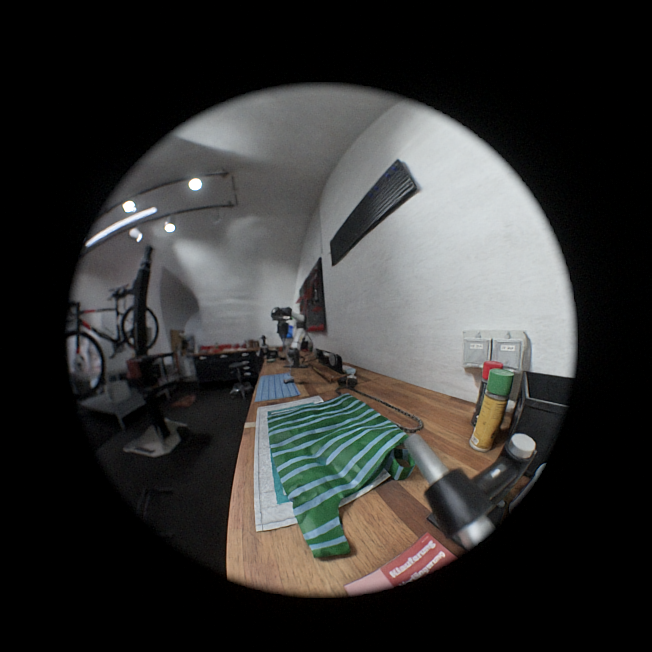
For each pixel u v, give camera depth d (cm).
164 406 131.9
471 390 28.6
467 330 28.8
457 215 23.1
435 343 43.0
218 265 204.9
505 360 15.7
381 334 72.7
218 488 49.7
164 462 48.3
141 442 48.7
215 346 281.7
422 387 46.2
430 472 6.5
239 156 51.9
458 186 16.9
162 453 55.1
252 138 35.8
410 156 24.1
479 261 22.5
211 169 54.2
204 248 163.6
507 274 15.4
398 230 49.2
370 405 40.6
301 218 169.5
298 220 172.6
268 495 12.7
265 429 30.4
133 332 61.2
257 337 335.9
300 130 36.1
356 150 49.4
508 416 13.6
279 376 78.5
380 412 35.7
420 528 5.0
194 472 54.6
